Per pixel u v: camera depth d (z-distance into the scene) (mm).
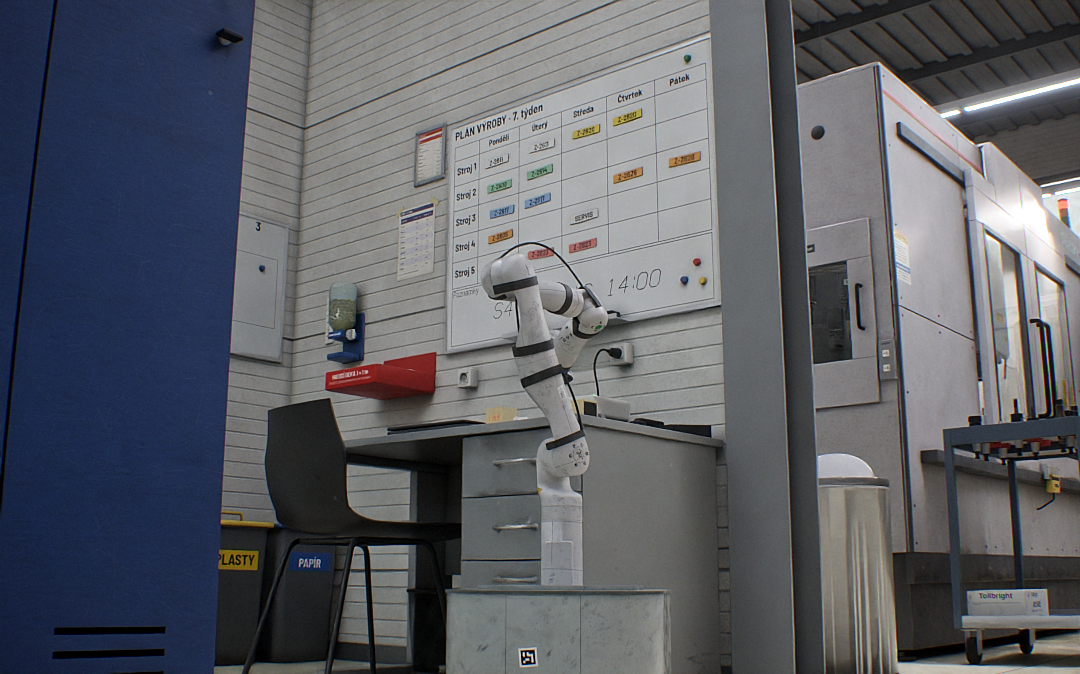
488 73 4333
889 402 4359
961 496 4677
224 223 1375
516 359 2461
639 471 3013
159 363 1278
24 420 1144
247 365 4679
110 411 1222
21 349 1152
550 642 2185
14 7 1195
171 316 1299
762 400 3241
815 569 3239
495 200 4165
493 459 3006
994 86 11017
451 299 4233
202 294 1337
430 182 4450
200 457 1303
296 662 4146
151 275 1286
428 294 4347
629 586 2330
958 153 5285
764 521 3169
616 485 2925
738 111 3465
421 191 4477
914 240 4655
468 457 3069
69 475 1174
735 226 3403
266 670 3761
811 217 4729
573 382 3789
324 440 3006
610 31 3946
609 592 2185
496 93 4286
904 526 4232
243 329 4671
